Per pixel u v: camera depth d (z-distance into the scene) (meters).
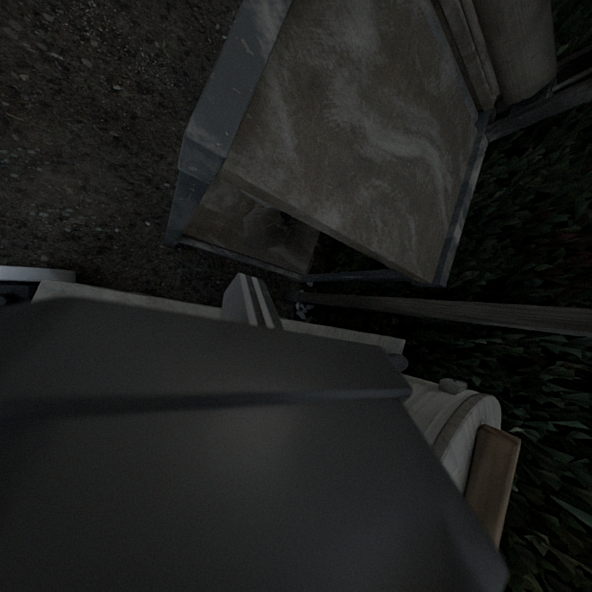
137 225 0.814
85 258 0.744
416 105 0.418
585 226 0.599
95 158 0.728
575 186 0.587
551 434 0.507
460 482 0.247
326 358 0.059
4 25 0.594
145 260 0.841
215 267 0.994
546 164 0.658
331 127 0.310
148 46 0.768
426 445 0.054
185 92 0.846
